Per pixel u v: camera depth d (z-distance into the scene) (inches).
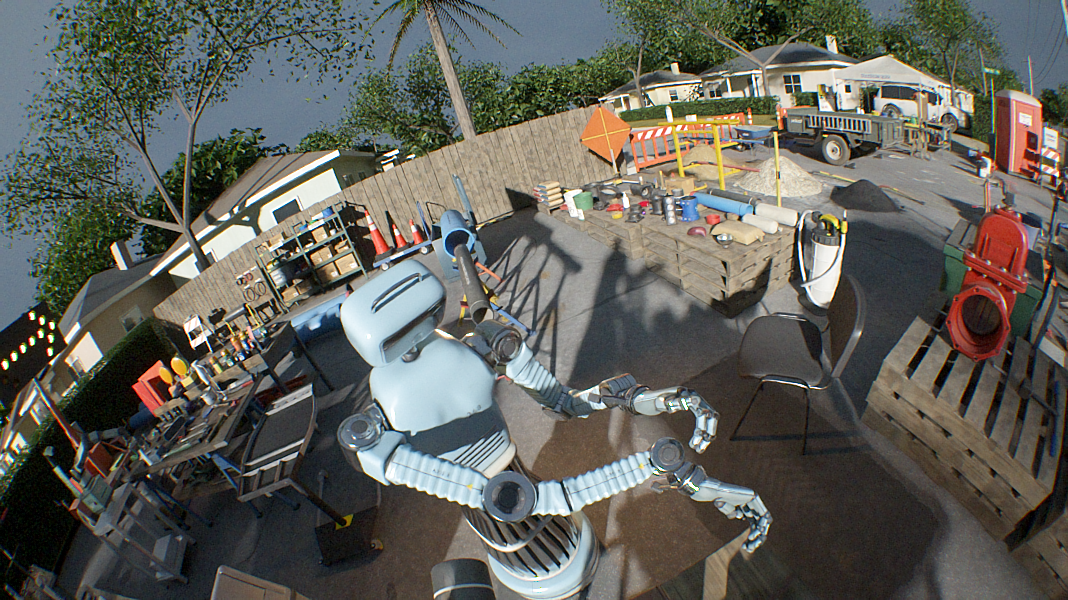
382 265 240.44
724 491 19.36
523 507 19.82
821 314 80.52
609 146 254.06
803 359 50.47
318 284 237.64
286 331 101.34
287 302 227.89
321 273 230.52
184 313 213.65
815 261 78.18
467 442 28.75
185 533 54.69
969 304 32.04
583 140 246.38
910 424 37.14
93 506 26.17
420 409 24.45
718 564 20.99
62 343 55.38
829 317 51.68
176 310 209.13
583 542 45.10
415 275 21.18
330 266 231.30
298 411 62.52
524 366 32.71
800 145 276.08
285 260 215.58
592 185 229.14
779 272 94.51
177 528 52.66
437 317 23.68
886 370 42.34
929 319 43.06
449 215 137.95
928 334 41.37
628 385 28.18
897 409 40.30
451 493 20.52
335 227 242.15
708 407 20.29
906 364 39.14
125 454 79.36
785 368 50.01
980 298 29.09
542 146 267.82
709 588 19.48
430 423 25.07
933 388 32.90
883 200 119.64
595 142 250.20
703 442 19.52
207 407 69.97
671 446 21.80
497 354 29.95
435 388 25.20
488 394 29.12
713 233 99.90
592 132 246.30
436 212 264.39
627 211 158.42
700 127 288.86
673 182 140.83
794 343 54.38
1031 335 23.87
